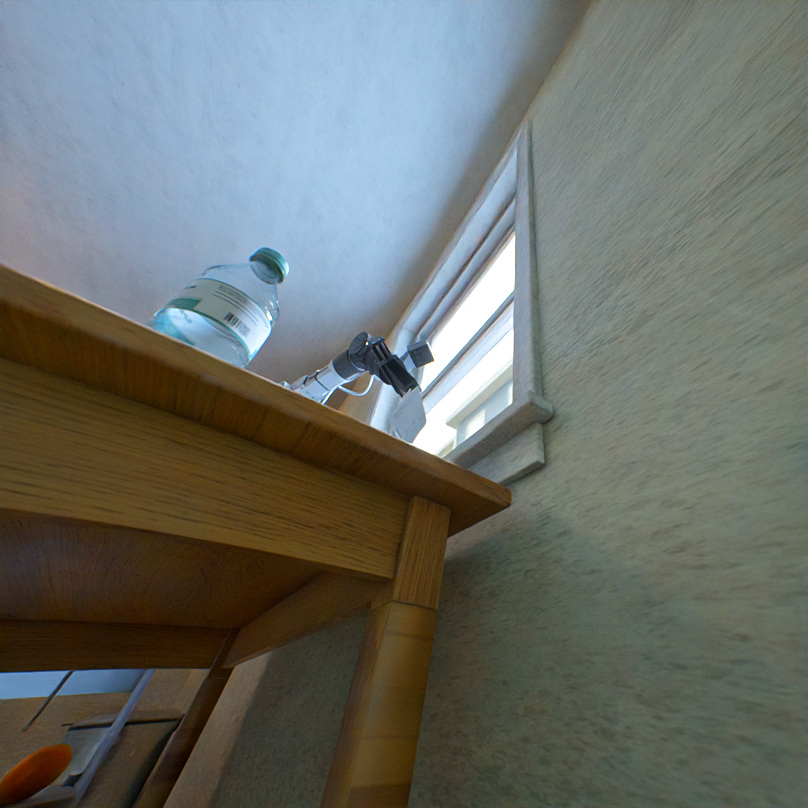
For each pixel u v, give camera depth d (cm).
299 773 60.5
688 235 39.4
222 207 168.5
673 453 29.5
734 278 32.4
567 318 52.2
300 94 138.3
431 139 143.4
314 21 126.4
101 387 26.6
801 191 31.5
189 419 28.7
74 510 23.4
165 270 194.4
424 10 122.5
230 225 173.8
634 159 56.2
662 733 23.0
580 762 26.1
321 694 66.9
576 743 26.7
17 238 191.0
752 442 25.4
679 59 57.9
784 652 20.2
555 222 71.5
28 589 68.3
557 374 48.1
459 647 41.0
